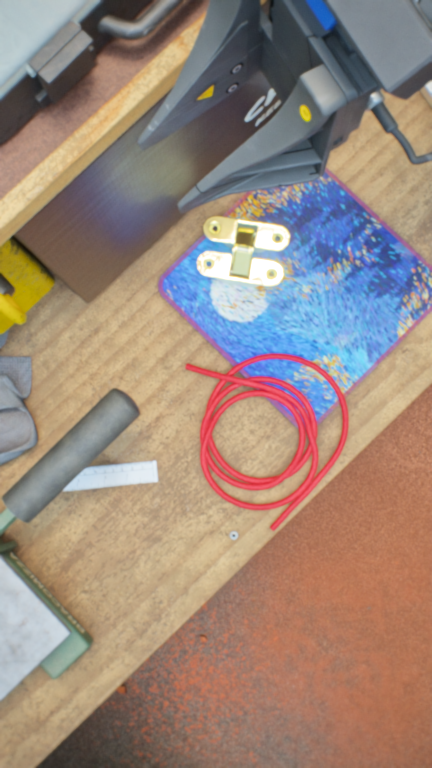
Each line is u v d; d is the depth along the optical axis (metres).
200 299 0.856
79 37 0.509
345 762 1.634
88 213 0.652
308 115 0.405
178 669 1.655
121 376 0.855
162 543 0.838
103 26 0.542
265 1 0.586
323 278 0.856
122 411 0.713
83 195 0.616
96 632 0.831
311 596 1.664
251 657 1.655
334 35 0.401
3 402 0.814
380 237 0.859
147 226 0.794
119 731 1.646
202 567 0.836
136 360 0.856
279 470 0.843
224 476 0.838
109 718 1.648
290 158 0.467
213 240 0.840
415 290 0.853
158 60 0.560
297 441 0.846
